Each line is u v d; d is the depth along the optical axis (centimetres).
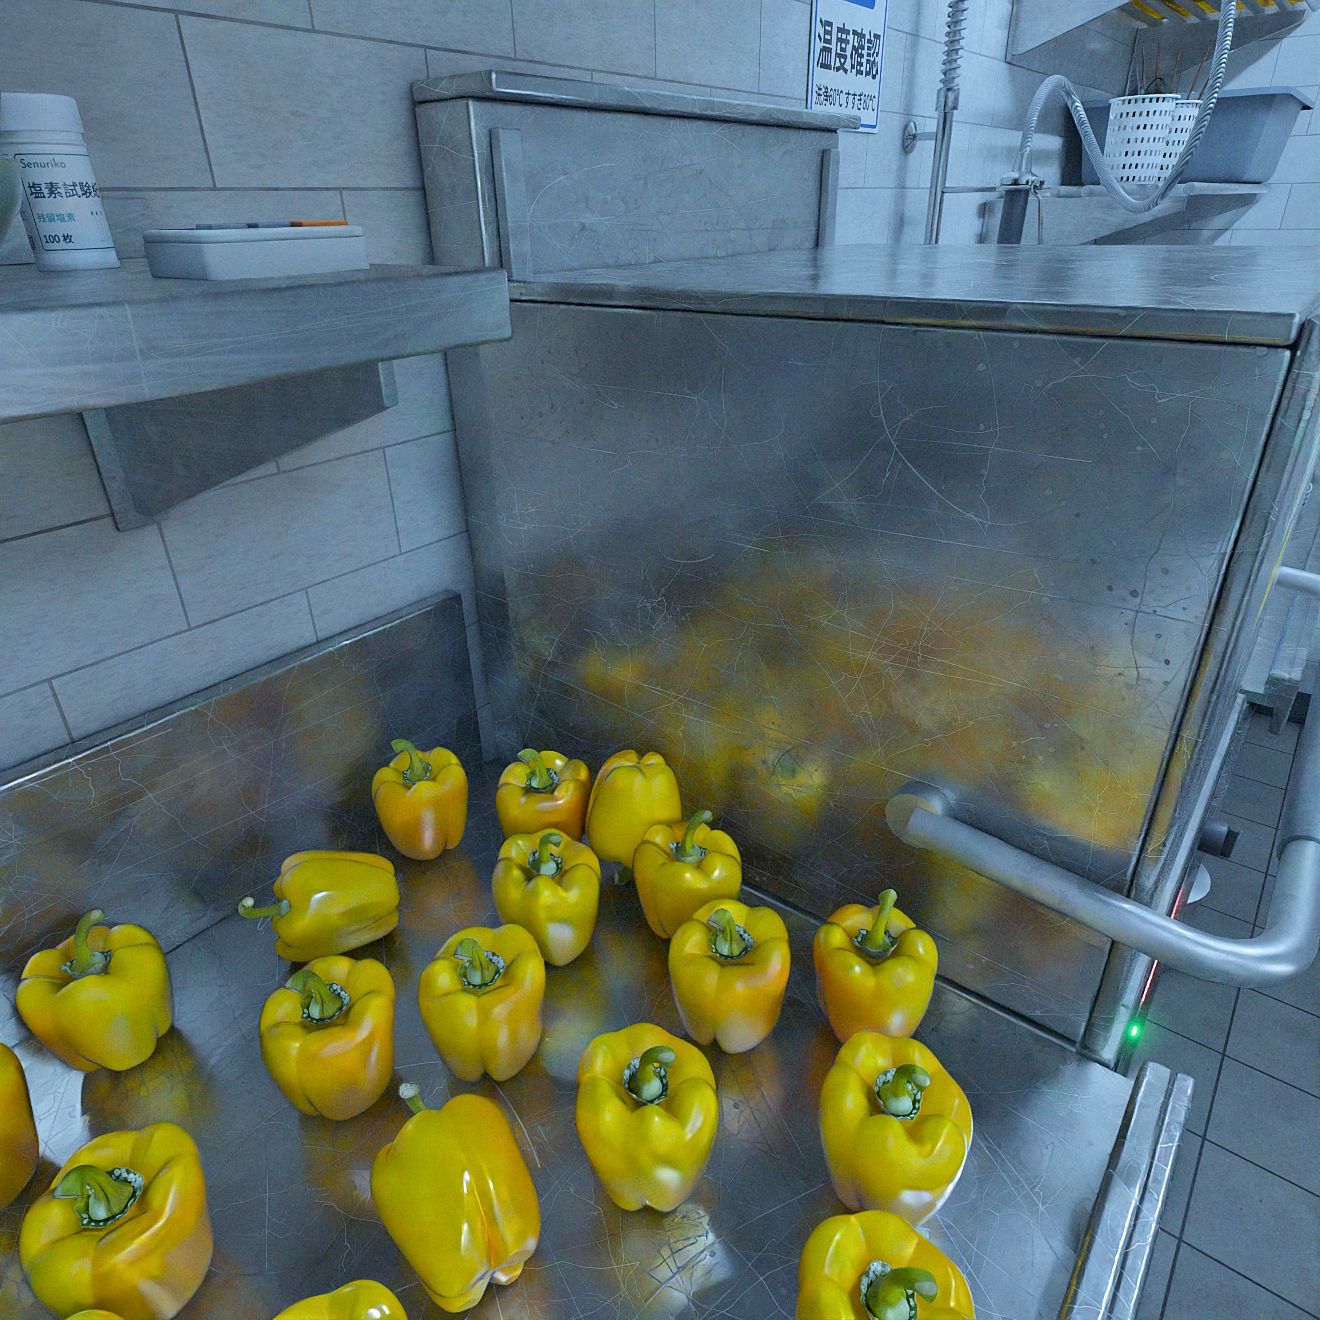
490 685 93.5
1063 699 52.2
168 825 68.0
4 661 57.9
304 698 74.6
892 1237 41.8
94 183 45.1
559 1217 51.7
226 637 69.8
